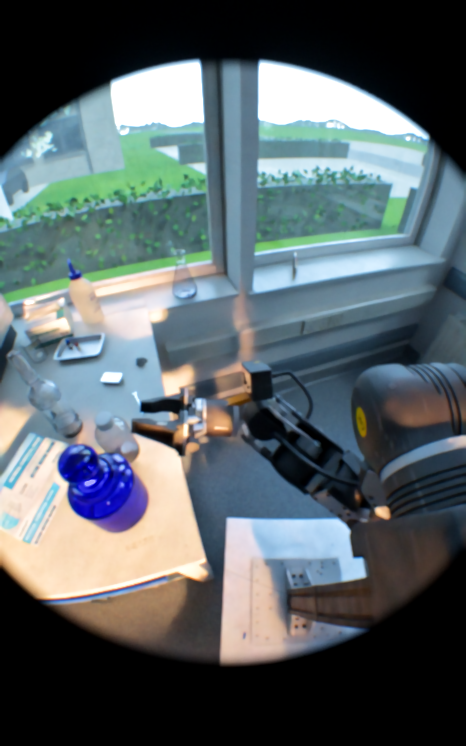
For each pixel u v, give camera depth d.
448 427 0.185
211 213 1.034
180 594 0.989
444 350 1.474
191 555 0.407
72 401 0.635
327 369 1.726
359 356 1.758
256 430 0.401
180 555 0.407
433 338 1.649
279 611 0.608
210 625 0.906
